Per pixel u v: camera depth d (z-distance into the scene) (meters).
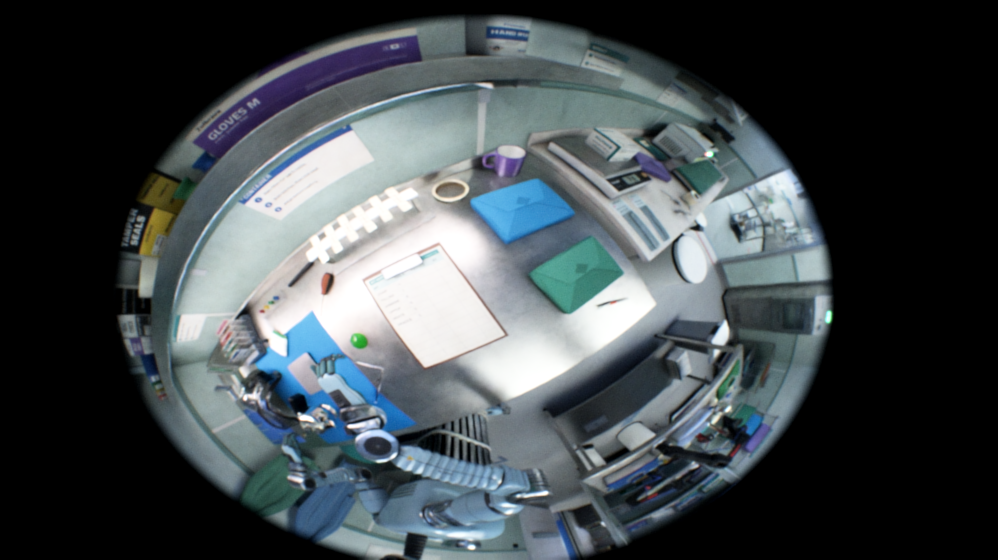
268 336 0.428
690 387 1.276
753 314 0.823
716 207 1.418
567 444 0.766
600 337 0.430
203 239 0.155
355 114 0.162
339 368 0.424
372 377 0.424
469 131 0.346
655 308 1.331
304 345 0.427
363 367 0.426
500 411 1.046
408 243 0.442
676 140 0.351
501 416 1.284
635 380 1.102
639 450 0.424
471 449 0.603
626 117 0.340
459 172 0.455
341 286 0.436
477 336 0.427
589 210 0.543
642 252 0.467
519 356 0.428
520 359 0.428
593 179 0.448
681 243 0.658
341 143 0.221
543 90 0.206
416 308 0.430
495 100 0.237
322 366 0.255
